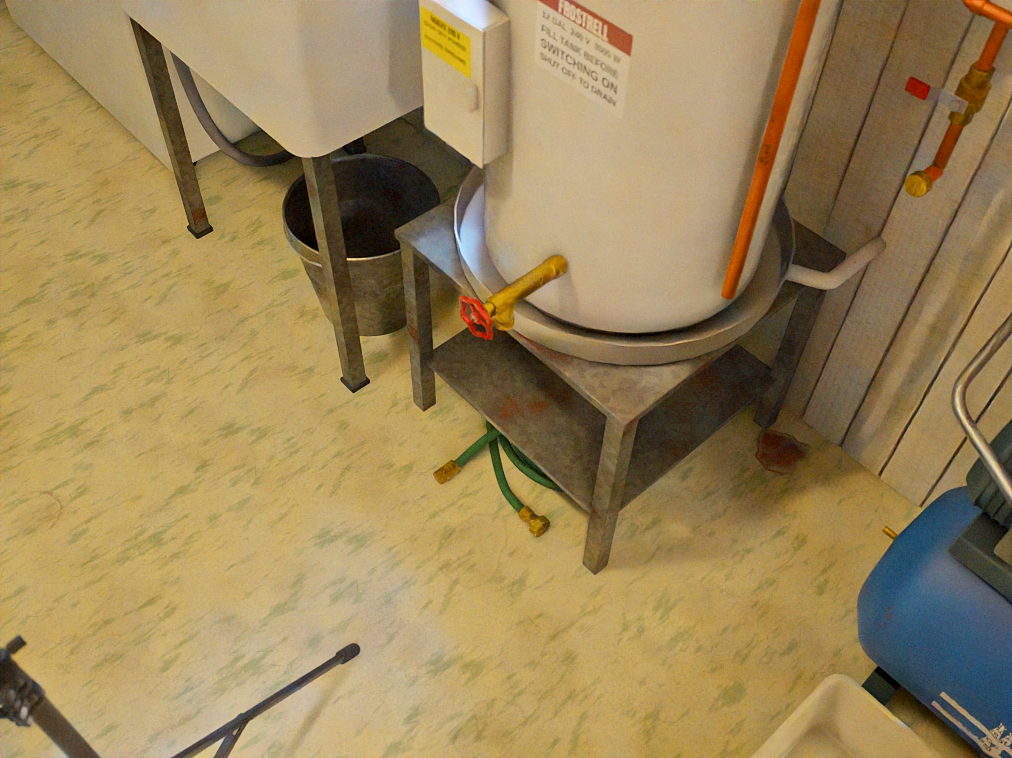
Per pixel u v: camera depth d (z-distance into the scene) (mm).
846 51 1329
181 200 2125
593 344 1288
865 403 1652
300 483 1691
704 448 1753
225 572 1585
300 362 1856
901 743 1330
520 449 1592
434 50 1142
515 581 1586
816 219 1523
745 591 1583
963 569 1244
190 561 1596
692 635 1535
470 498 1680
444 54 1130
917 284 1444
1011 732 1215
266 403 1795
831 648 1526
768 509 1678
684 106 1045
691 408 1642
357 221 1946
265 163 2132
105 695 1458
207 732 1428
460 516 1658
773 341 1744
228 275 1991
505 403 1640
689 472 1721
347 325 1690
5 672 836
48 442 1733
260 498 1671
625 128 1074
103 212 2097
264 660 1496
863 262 1423
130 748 1412
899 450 1649
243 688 1469
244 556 1603
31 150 2217
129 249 2031
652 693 1477
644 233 1186
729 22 973
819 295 1512
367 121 1434
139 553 1603
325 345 1883
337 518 1650
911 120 1309
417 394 1765
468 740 1428
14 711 864
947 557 1255
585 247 1224
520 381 1669
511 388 1660
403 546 1621
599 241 1208
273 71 1302
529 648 1516
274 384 1822
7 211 2093
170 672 1482
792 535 1648
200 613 1541
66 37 2181
